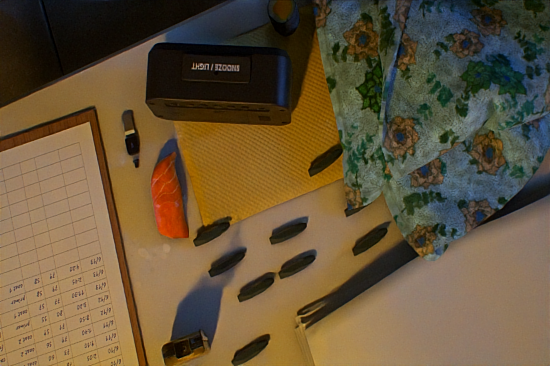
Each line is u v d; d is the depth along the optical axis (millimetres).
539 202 835
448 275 832
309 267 863
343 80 862
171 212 856
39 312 866
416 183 849
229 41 896
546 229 832
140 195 881
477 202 843
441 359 818
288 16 863
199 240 862
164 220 859
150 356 860
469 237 836
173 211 856
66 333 862
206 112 845
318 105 881
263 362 853
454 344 821
